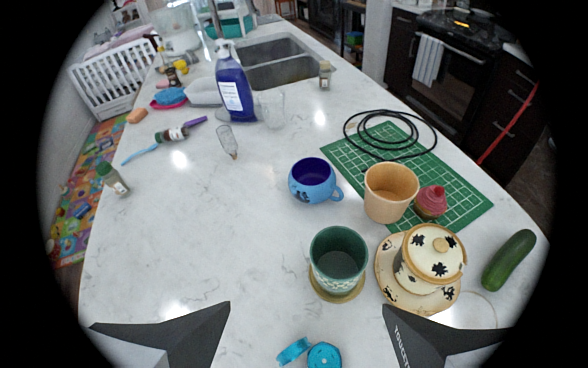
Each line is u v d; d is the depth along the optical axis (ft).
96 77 8.267
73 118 8.092
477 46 4.099
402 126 2.139
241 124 2.446
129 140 2.524
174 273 1.409
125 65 8.441
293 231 1.528
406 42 6.370
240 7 4.310
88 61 7.702
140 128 2.671
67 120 7.677
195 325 0.273
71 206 5.980
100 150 7.839
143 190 1.943
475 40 4.094
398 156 1.869
